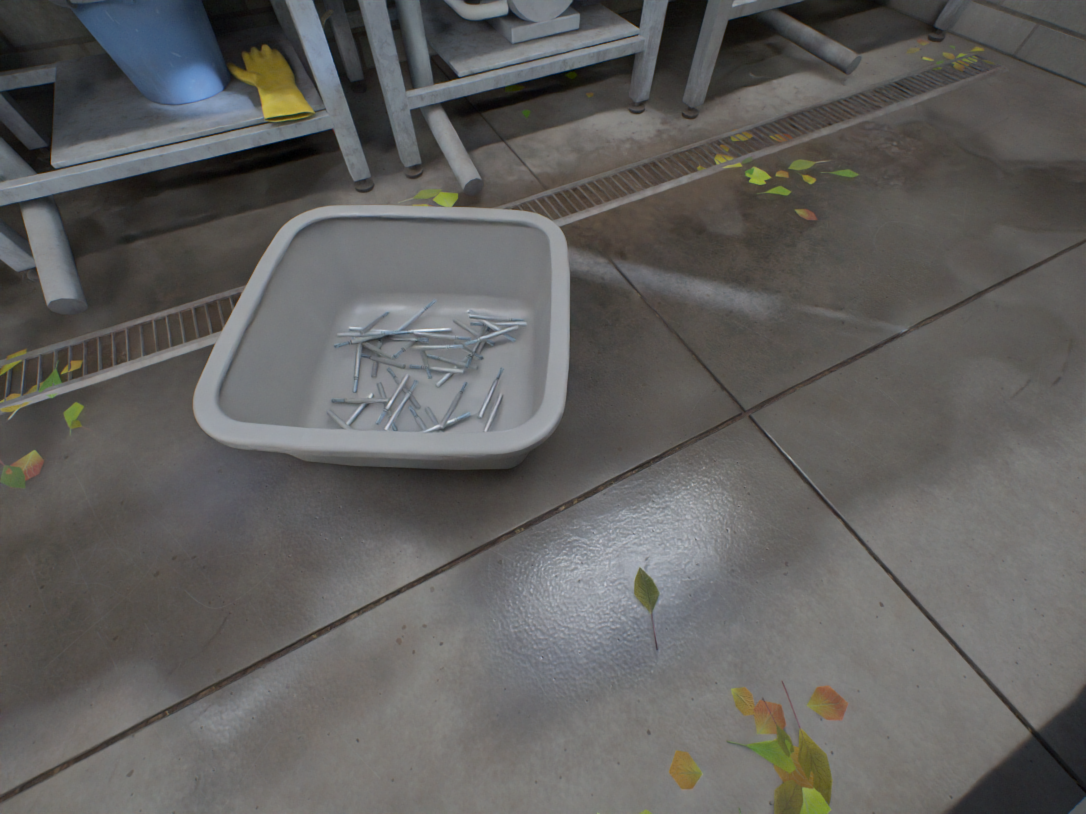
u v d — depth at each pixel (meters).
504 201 1.014
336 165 1.090
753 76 1.322
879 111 1.203
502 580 0.591
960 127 1.168
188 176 1.065
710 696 0.524
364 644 0.552
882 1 1.580
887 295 0.859
